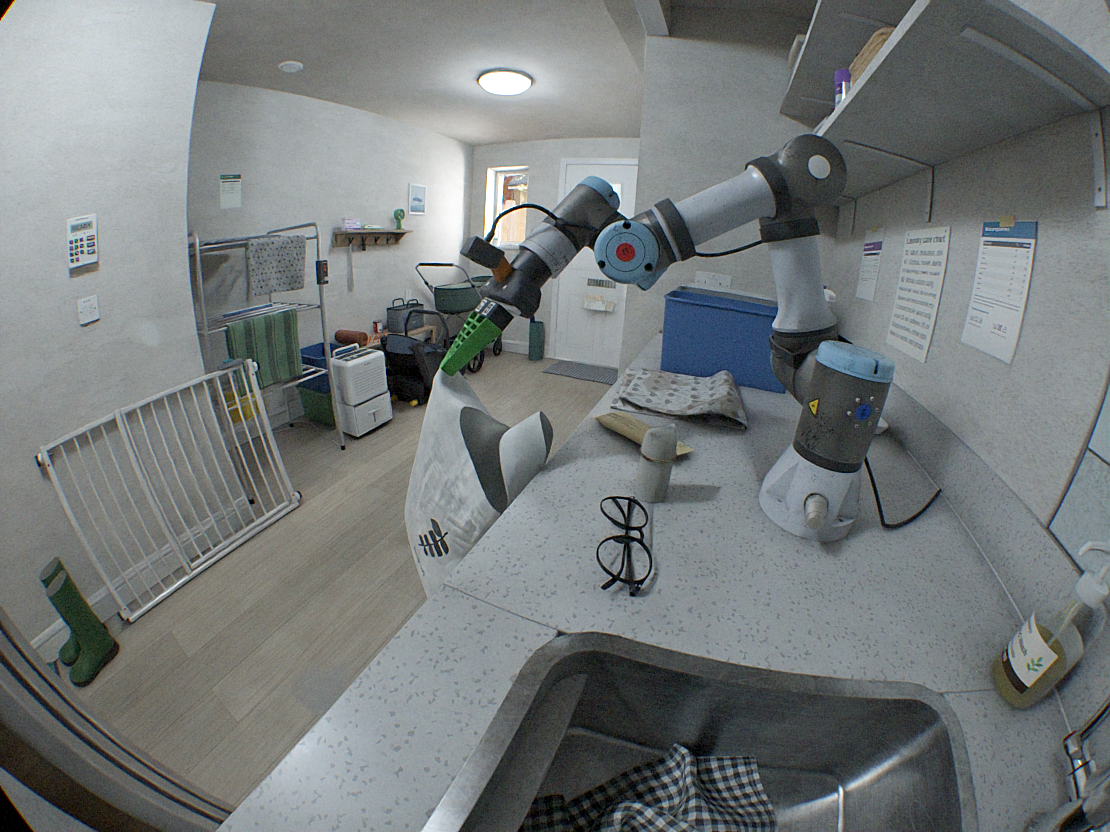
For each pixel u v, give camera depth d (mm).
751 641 257
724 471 504
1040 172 210
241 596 1040
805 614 277
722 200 328
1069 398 207
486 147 3608
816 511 337
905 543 350
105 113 409
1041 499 233
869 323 878
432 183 3247
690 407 683
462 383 502
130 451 825
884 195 768
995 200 328
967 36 137
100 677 441
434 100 2240
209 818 113
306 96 1747
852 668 217
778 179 300
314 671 876
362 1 917
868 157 606
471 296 3458
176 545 976
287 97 1623
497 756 171
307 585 1185
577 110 2516
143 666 594
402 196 2950
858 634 247
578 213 443
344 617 1099
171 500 987
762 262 1354
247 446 1997
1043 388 255
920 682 186
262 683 770
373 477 1908
